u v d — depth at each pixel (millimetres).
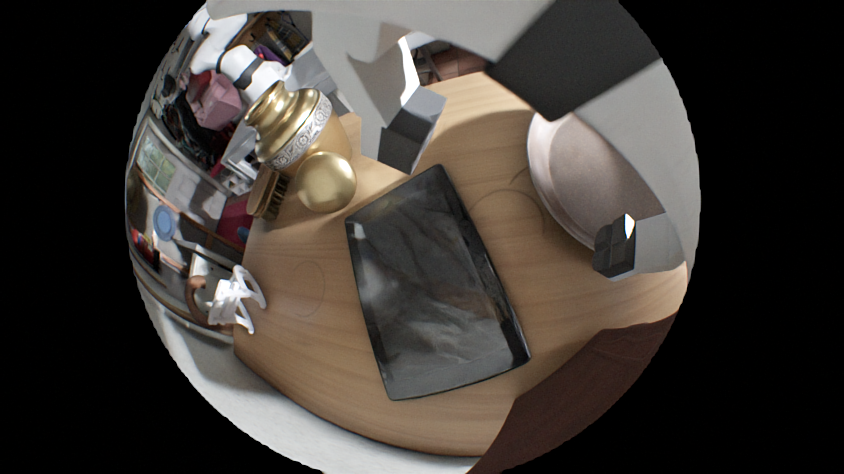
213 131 1718
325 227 287
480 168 230
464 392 142
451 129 269
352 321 214
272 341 245
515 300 163
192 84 962
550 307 148
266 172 347
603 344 81
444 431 125
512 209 198
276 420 115
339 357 200
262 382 213
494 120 248
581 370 75
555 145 197
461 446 108
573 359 108
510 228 191
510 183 209
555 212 155
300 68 615
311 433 118
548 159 195
